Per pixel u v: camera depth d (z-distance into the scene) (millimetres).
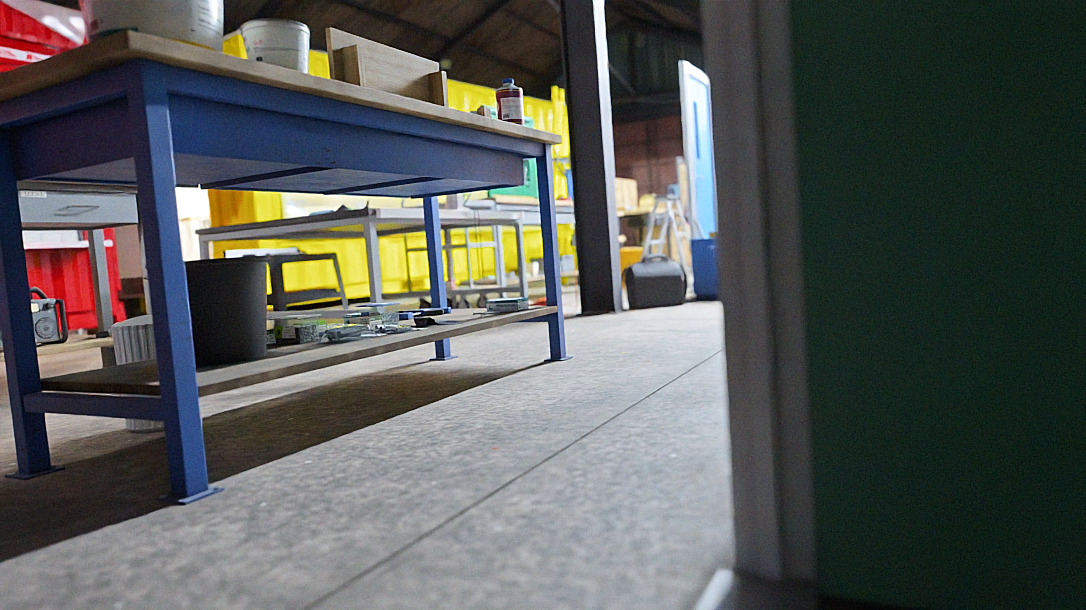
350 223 3562
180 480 1432
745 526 938
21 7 5528
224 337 1778
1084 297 705
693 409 1888
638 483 1335
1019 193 723
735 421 931
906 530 804
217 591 1008
